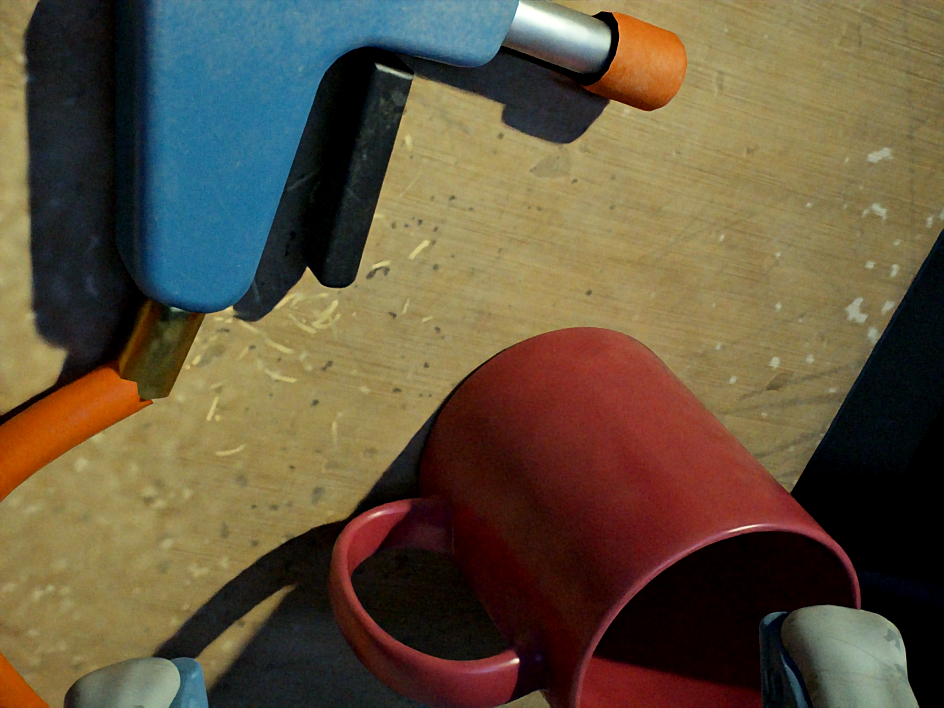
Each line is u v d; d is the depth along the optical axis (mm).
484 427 509
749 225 539
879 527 1648
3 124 436
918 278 1292
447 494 516
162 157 427
